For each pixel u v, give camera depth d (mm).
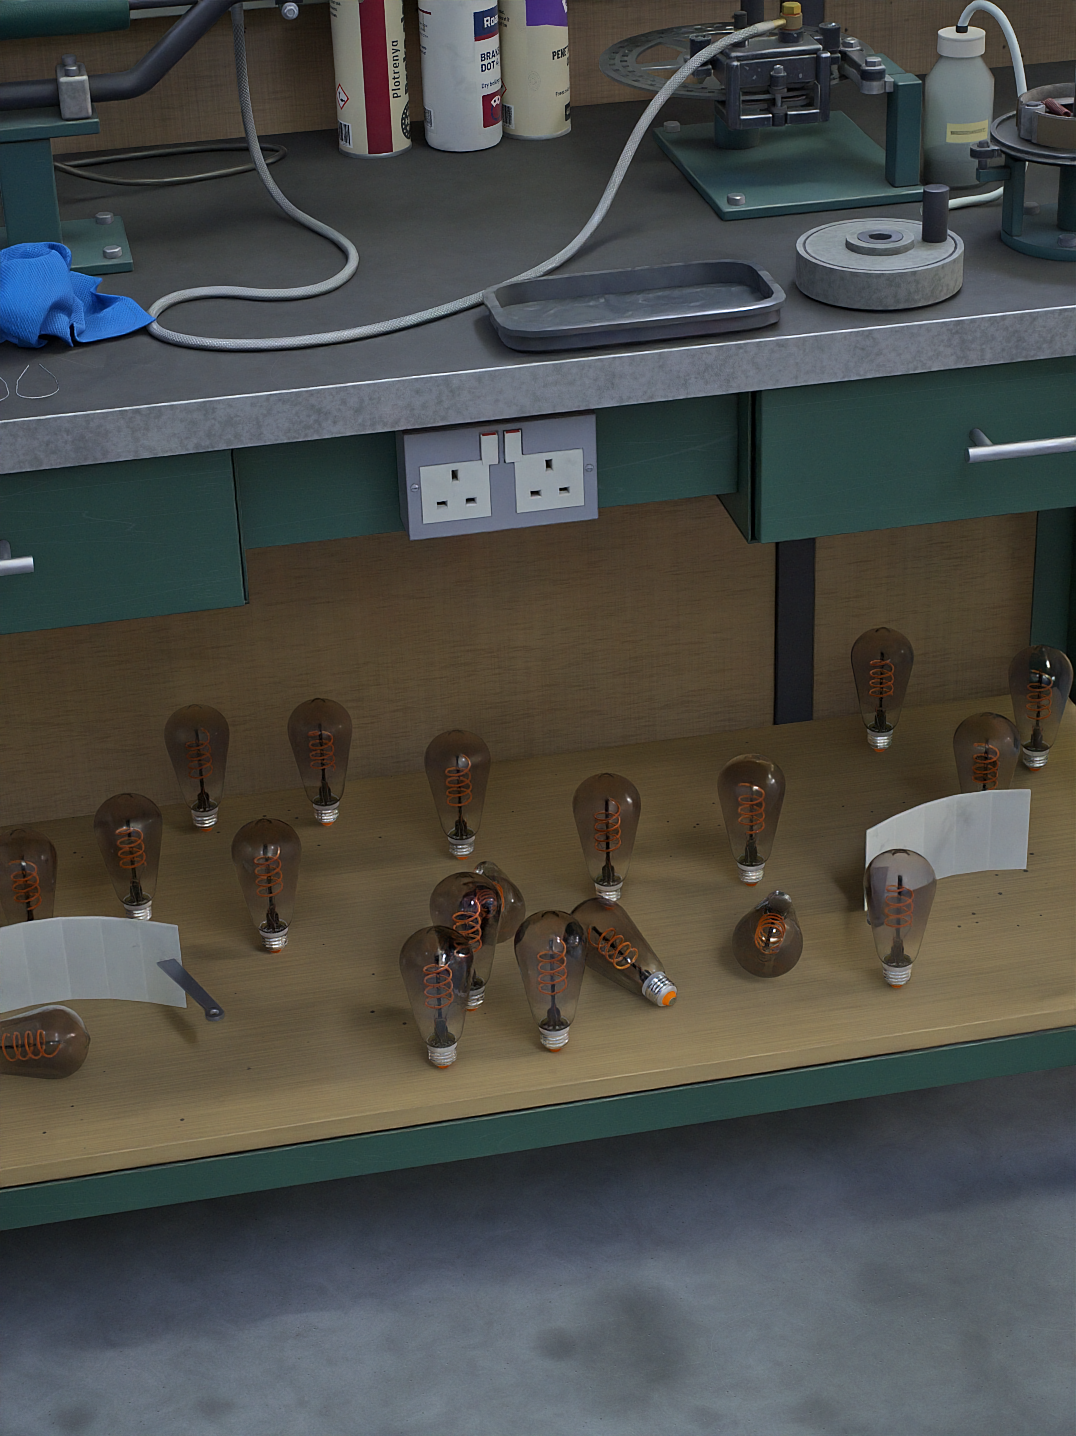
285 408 2018
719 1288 2501
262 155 2518
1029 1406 2354
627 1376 2404
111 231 2312
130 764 2874
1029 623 3015
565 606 2891
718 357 2068
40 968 2527
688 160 2428
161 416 2001
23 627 2075
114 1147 2351
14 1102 2413
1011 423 2164
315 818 2802
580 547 2863
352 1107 2389
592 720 2961
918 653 3004
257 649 2842
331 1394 2397
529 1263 2540
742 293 2146
